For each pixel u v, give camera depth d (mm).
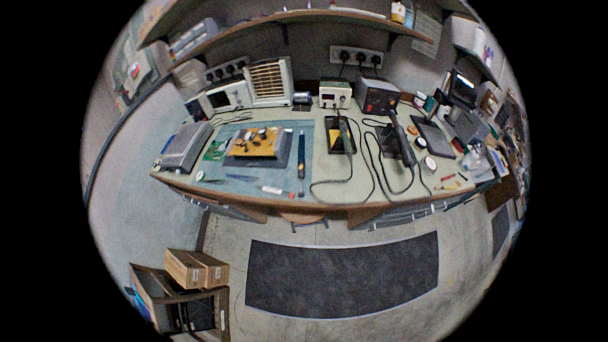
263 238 889
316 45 444
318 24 355
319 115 495
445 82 249
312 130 441
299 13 206
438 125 450
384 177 314
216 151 418
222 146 419
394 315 337
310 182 327
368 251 765
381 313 394
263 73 432
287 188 321
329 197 302
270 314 483
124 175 204
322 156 375
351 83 572
